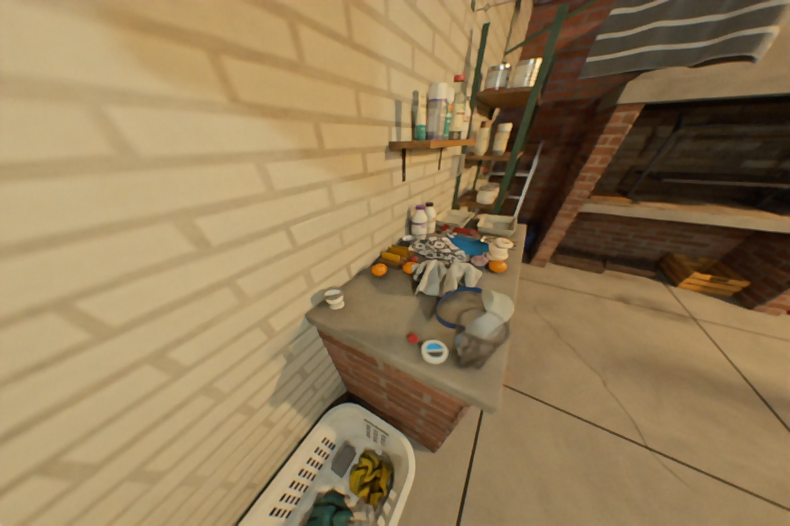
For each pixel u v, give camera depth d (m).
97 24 0.181
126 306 0.252
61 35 0.169
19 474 0.225
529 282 1.814
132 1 0.191
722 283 1.726
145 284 0.260
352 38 0.390
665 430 0.889
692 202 1.521
